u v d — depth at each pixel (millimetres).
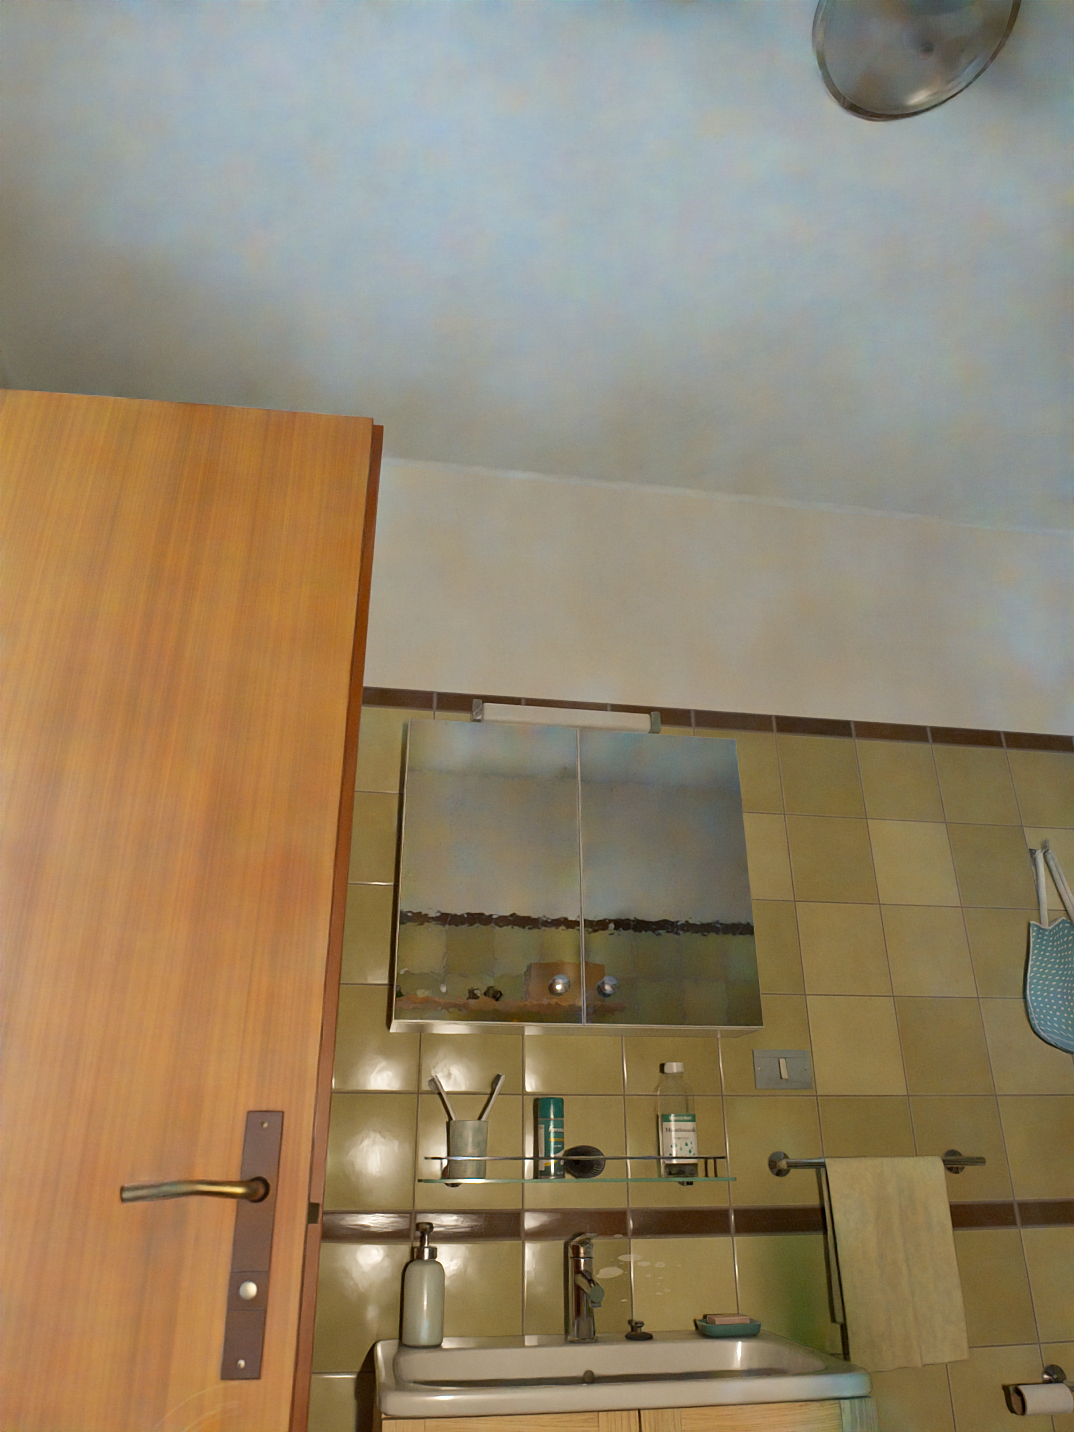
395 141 1673
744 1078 1934
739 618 2411
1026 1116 1994
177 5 1466
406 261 1899
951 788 2296
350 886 1968
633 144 1679
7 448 1306
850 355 2123
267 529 1304
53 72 1555
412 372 2168
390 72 1564
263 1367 911
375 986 1894
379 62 1549
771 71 1563
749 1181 1853
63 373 2160
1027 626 2554
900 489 2545
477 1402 1248
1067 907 2175
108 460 1318
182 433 1353
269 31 1503
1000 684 2459
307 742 1183
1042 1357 1804
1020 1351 1801
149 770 1143
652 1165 1838
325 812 1149
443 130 1655
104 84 1575
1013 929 2168
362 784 2063
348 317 2025
